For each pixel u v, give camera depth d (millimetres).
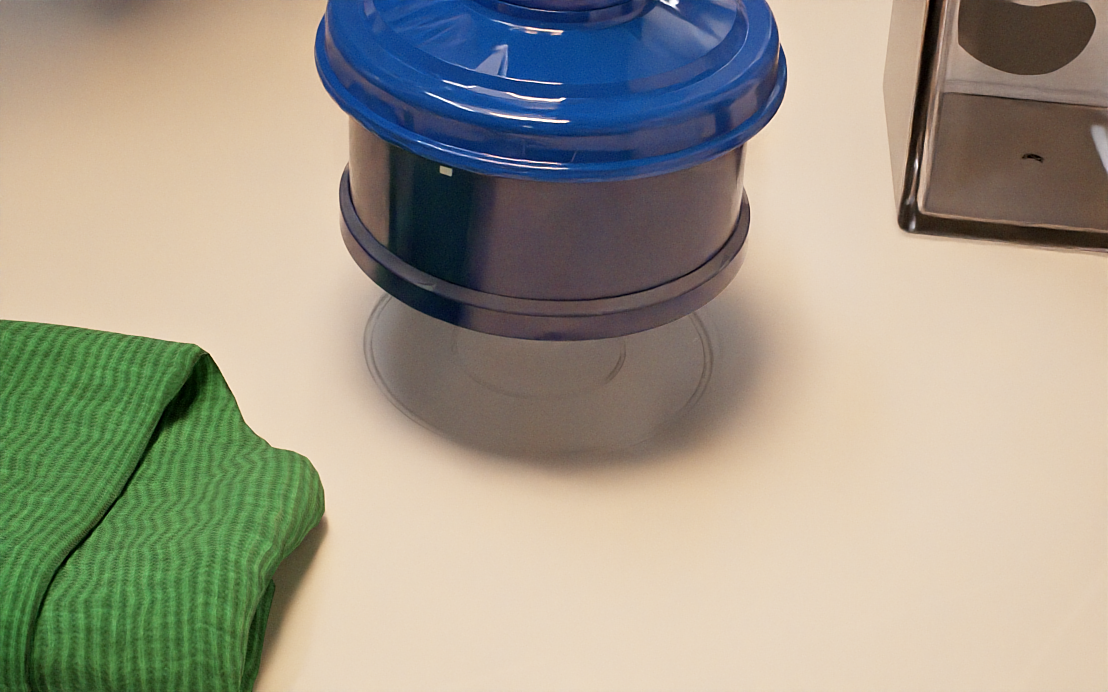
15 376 391
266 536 351
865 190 498
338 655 355
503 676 353
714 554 383
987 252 478
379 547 379
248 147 498
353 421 410
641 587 374
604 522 389
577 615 367
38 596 333
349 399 416
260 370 423
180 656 331
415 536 382
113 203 473
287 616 362
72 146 494
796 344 442
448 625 363
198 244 461
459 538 382
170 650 331
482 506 390
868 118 529
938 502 399
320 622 361
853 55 559
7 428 381
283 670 351
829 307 454
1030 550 389
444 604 367
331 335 435
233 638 334
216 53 538
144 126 504
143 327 433
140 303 440
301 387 419
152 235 463
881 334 447
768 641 364
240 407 412
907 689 356
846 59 556
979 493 402
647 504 394
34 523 351
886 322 451
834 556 384
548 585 373
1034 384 434
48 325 402
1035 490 404
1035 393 432
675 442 411
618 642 362
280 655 354
